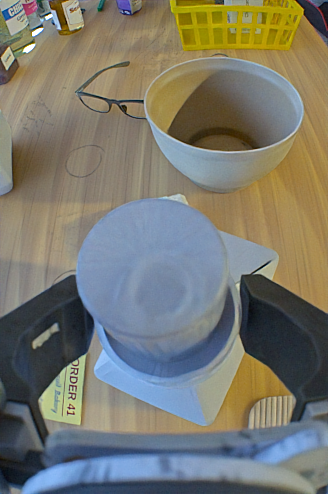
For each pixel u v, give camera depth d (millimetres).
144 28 587
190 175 339
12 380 73
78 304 121
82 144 444
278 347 113
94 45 572
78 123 465
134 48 550
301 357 99
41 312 107
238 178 320
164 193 397
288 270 345
